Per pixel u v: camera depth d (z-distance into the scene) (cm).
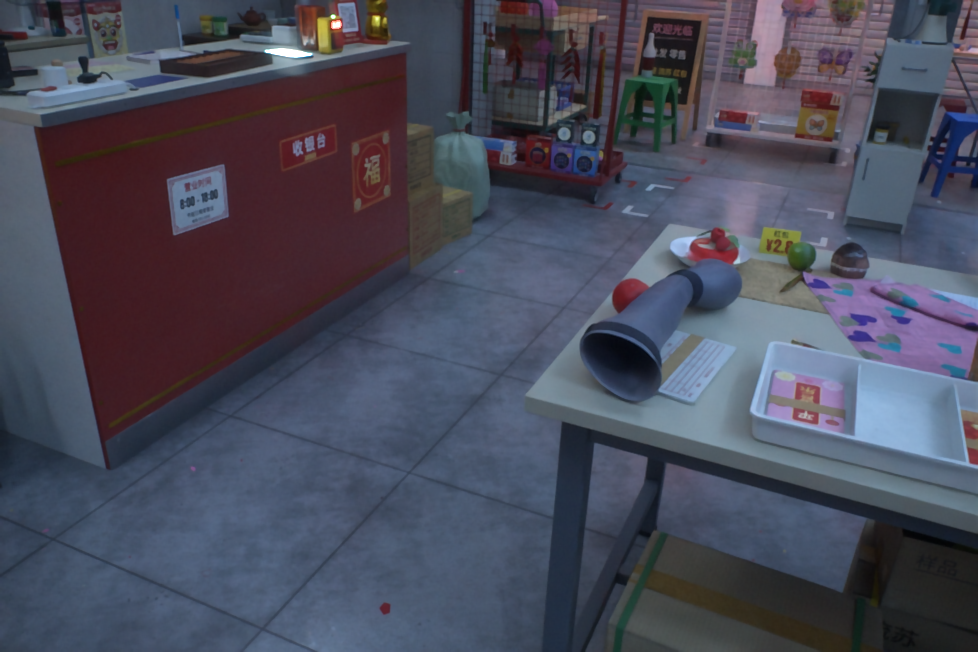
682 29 570.7
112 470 210.9
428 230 350.4
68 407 207.5
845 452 93.2
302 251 266.8
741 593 135.6
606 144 425.8
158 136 201.1
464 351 278.1
